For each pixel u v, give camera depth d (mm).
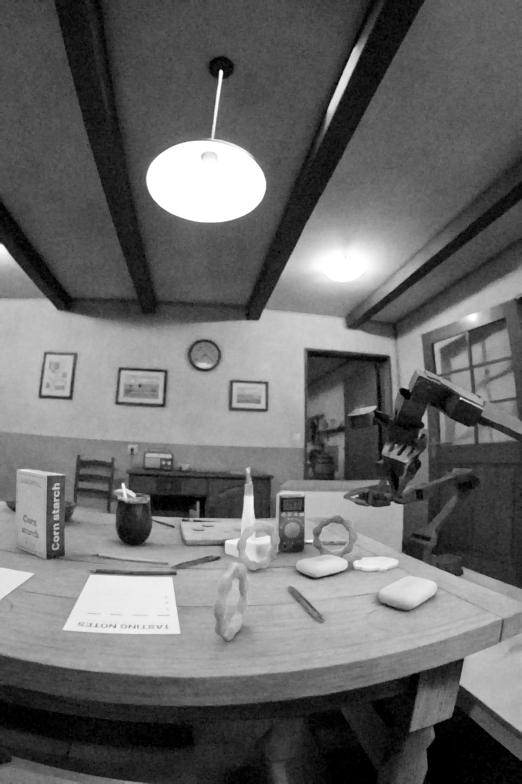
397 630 364
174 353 3206
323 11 765
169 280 2844
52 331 3059
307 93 1129
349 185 1670
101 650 307
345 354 3495
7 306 3024
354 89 984
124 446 2984
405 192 1664
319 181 1513
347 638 358
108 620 379
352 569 625
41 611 368
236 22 828
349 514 1957
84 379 3032
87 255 2394
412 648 317
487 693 376
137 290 2752
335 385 5283
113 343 3133
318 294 3047
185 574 593
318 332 3468
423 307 3092
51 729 721
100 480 2895
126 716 317
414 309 3216
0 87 942
